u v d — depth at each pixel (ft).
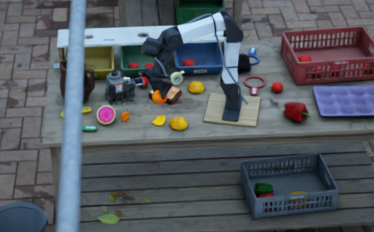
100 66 13.303
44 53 19.072
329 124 12.022
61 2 21.156
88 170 14.254
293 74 12.957
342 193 13.799
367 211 13.412
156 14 18.845
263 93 12.686
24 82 18.049
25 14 20.615
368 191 13.825
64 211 4.157
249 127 11.954
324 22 20.326
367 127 11.964
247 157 14.611
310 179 14.022
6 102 17.415
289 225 13.132
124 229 13.044
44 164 15.695
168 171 14.239
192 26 11.373
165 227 13.085
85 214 13.329
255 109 12.263
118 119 12.107
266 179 14.018
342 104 12.257
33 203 14.796
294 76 12.894
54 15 20.575
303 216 13.308
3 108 17.226
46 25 20.156
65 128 4.758
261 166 14.361
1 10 20.810
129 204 13.570
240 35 11.484
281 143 12.107
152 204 13.534
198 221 13.202
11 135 16.450
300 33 13.483
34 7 20.918
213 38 13.050
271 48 13.803
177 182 13.997
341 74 13.079
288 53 13.605
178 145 11.982
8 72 18.381
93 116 12.167
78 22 5.773
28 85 17.957
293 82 12.944
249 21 20.360
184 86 12.840
